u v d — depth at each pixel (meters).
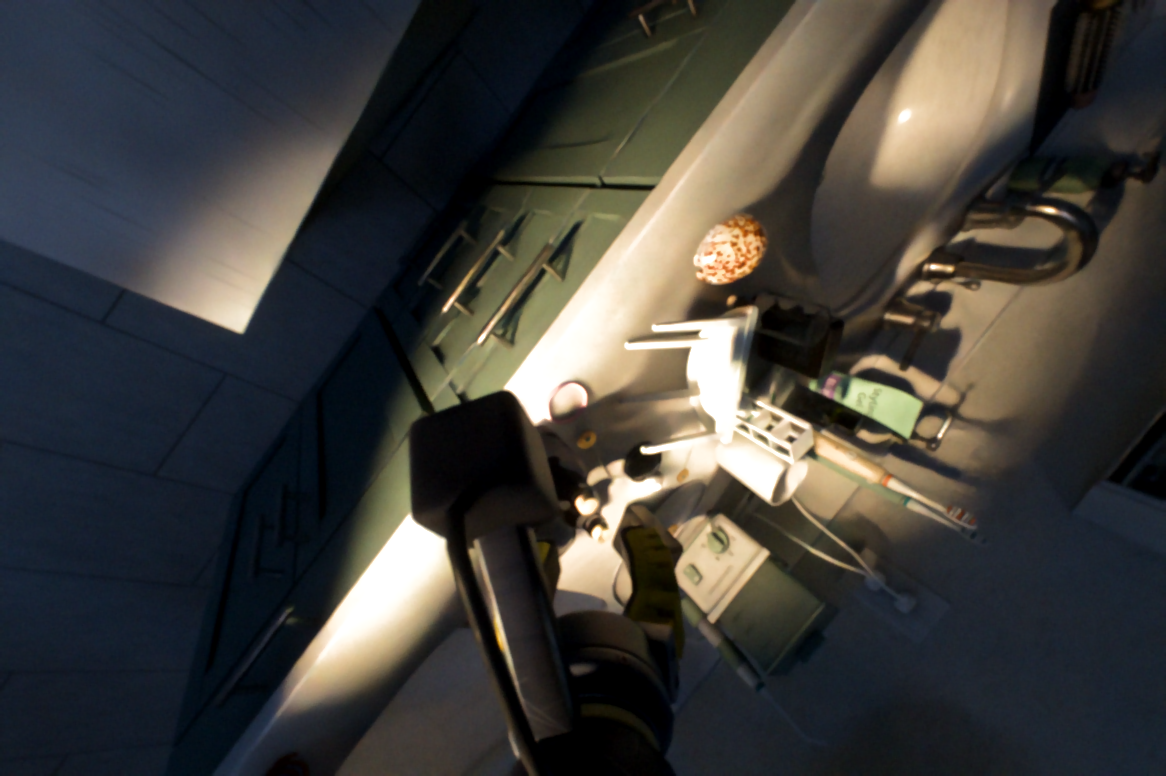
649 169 0.422
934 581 0.547
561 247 0.469
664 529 0.468
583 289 0.356
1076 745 0.426
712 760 0.611
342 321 1.007
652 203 0.348
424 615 0.401
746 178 0.370
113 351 0.819
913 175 0.654
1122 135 0.619
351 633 0.363
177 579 1.070
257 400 0.987
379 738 0.623
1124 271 0.566
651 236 0.344
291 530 0.607
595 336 0.360
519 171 0.687
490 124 0.987
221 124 0.245
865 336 0.635
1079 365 0.552
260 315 0.917
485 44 0.914
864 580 0.564
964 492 0.568
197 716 0.530
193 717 0.528
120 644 1.067
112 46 0.213
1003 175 0.639
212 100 0.239
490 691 0.719
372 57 0.266
